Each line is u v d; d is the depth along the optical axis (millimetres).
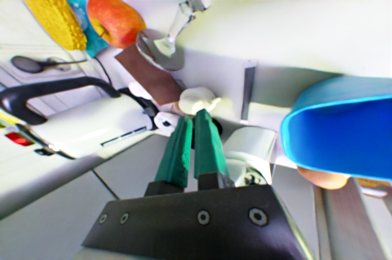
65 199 283
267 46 114
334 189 206
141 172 325
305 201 197
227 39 127
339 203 187
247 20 109
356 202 184
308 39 98
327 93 66
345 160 75
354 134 89
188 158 92
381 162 67
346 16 83
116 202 57
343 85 71
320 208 192
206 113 117
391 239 531
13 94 155
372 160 69
